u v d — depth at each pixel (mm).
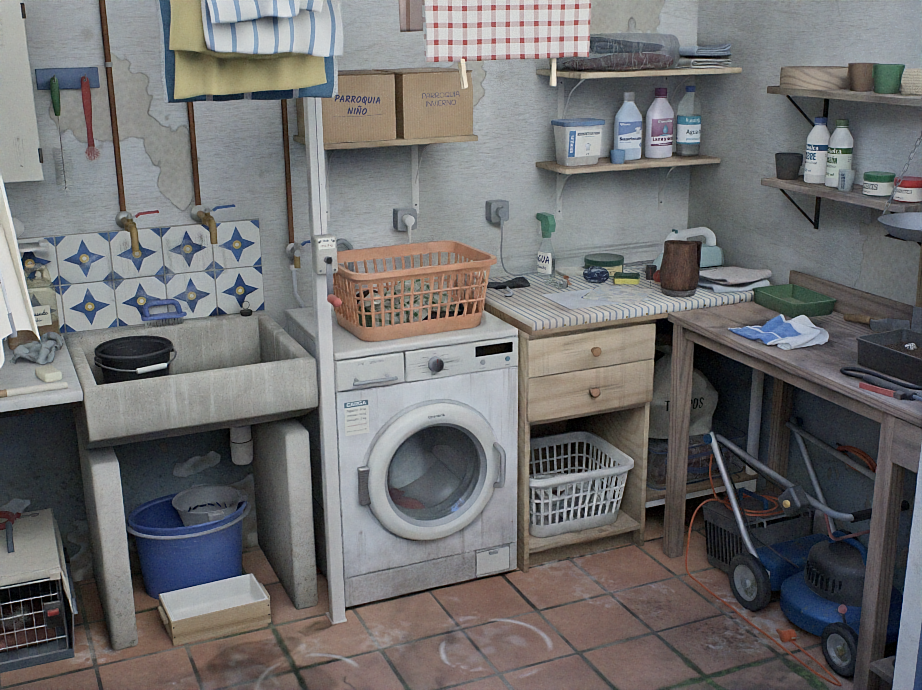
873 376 2853
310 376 3168
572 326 3460
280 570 3603
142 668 3176
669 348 3937
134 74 3326
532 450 3988
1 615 3396
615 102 4018
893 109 3265
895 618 3174
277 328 3471
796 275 3693
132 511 3558
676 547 3771
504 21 2490
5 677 3140
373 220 3760
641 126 3950
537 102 3892
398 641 3298
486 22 2474
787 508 3205
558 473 3913
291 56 2434
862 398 2807
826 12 3465
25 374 3051
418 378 3341
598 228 4130
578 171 3775
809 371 2977
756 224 3908
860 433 3563
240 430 3576
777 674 3113
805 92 3332
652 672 3129
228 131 3485
